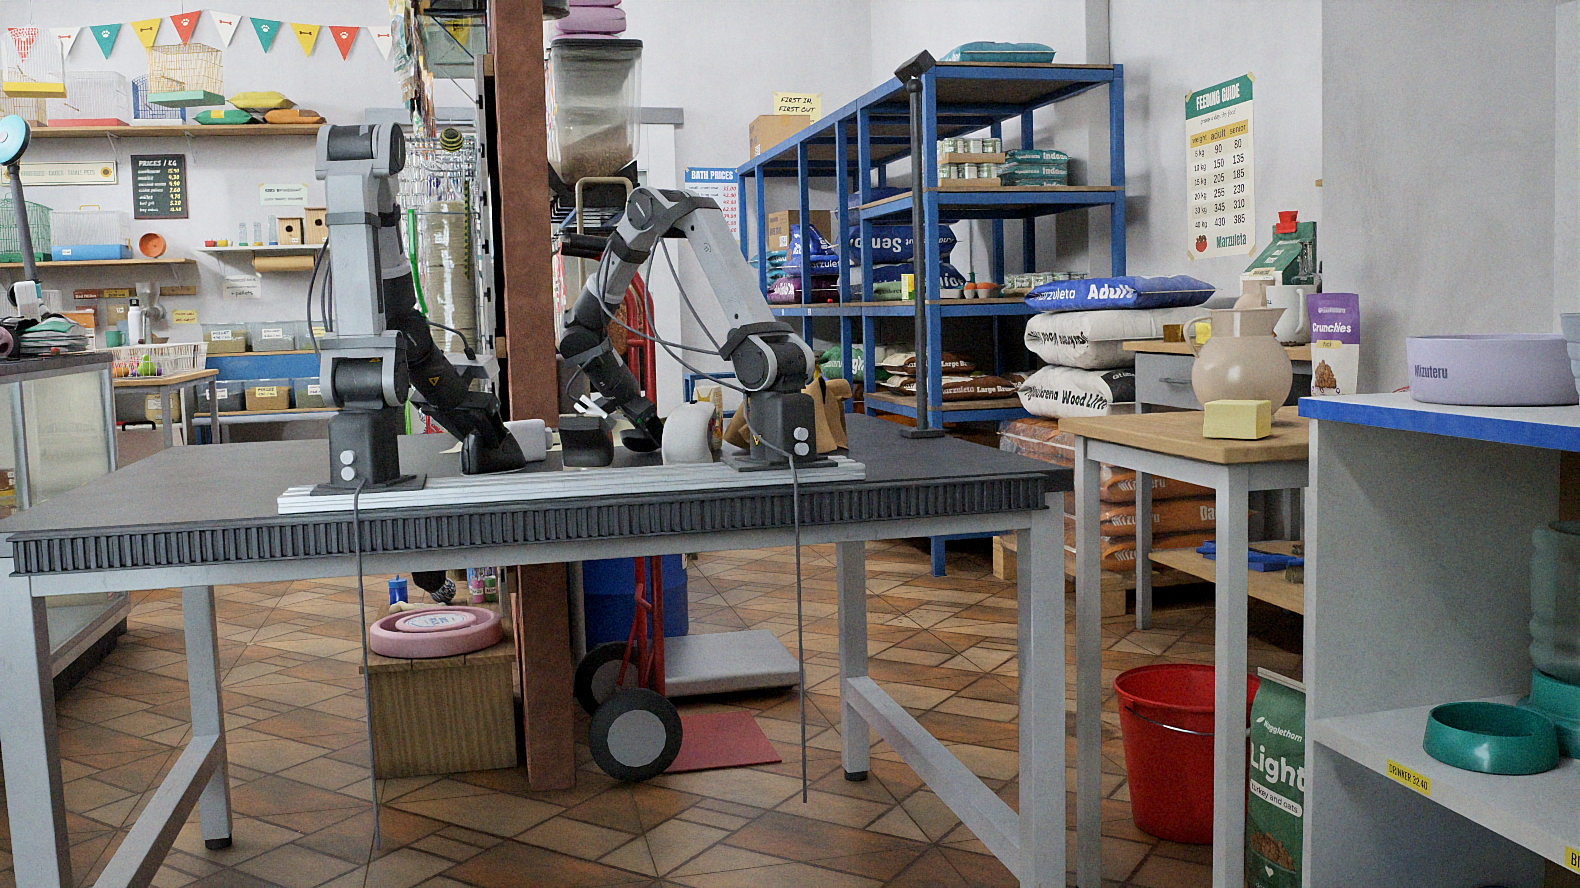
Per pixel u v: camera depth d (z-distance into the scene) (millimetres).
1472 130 1863
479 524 1534
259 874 2326
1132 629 3903
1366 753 1549
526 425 1972
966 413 4733
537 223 2621
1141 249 4951
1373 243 2093
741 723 3112
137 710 3341
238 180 7386
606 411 1992
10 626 1461
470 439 1827
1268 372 1842
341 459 1532
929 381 4711
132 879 1793
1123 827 2439
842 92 8141
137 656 3893
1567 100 1664
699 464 1734
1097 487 2080
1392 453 1647
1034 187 4721
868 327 5474
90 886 2280
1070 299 4286
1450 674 1695
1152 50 4788
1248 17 4176
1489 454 1681
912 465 1817
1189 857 2295
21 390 3178
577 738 3052
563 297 5090
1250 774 2099
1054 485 1730
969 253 6705
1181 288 4129
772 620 4158
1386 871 1697
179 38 7253
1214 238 4446
